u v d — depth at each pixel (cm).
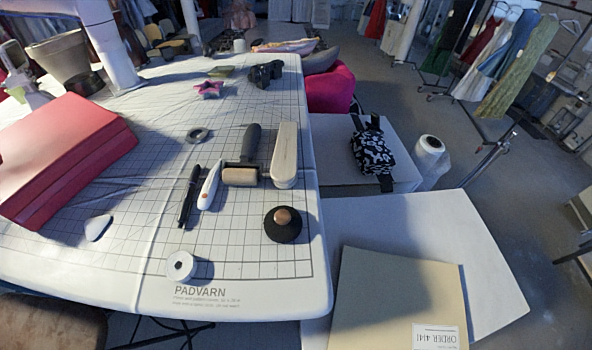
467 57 204.2
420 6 319.8
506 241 120.3
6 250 16.3
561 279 94.3
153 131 41.5
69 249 20.1
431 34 587.0
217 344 71.9
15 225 19.4
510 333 75.1
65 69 51.7
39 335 20.2
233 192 32.3
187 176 33.5
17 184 17.5
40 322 22.0
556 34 249.9
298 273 24.2
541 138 254.6
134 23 272.9
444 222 47.3
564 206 148.3
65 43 46.8
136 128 41.8
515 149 216.6
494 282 35.3
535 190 163.0
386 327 29.0
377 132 84.6
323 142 88.8
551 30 117.9
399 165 82.6
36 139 24.6
